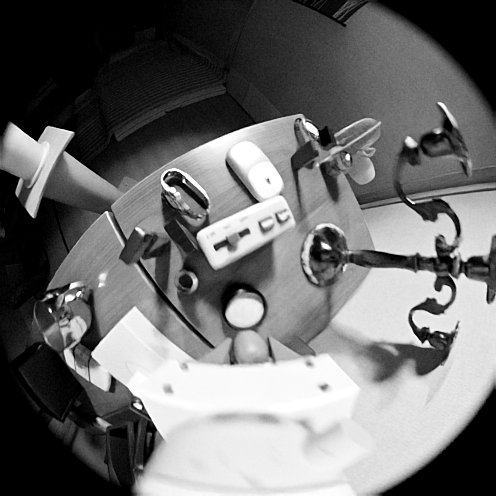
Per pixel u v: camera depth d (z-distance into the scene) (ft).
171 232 0.362
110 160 2.274
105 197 1.358
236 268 0.771
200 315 0.719
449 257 0.250
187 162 0.678
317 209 0.915
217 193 0.733
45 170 0.320
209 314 0.733
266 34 0.987
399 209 1.560
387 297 0.839
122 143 2.330
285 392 0.186
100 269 0.548
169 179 0.656
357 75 0.938
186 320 0.755
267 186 0.752
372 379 0.469
